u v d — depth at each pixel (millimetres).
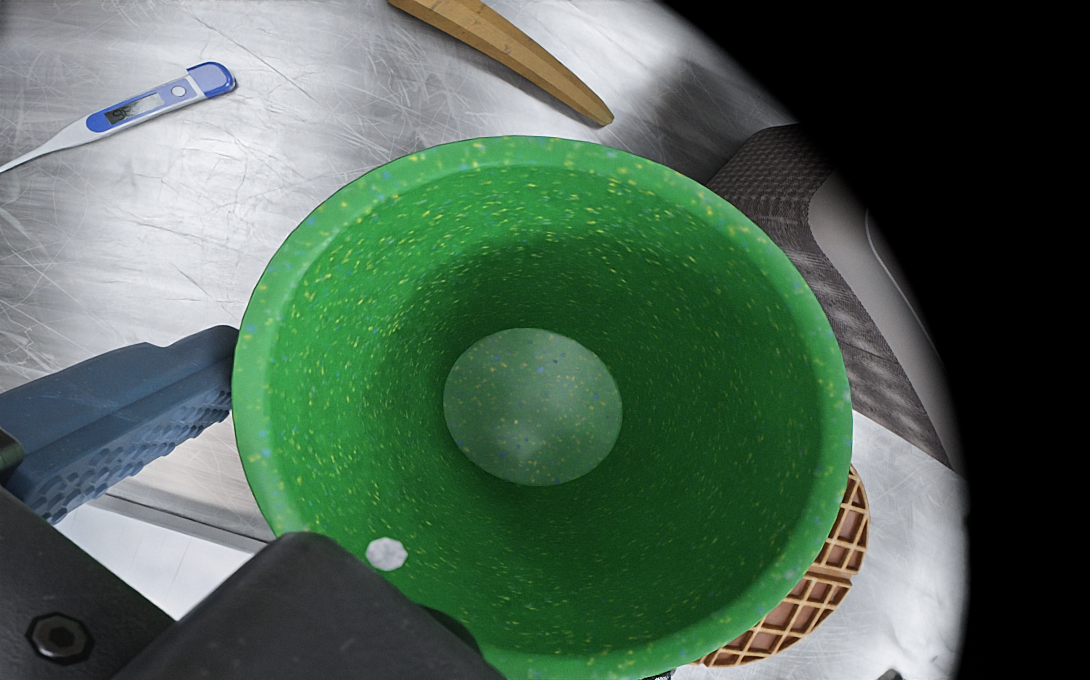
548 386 158
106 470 89
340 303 103
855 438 254
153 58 273
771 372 72
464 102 246
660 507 111
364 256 95
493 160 73
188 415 97
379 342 123
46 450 76
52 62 285
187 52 268
